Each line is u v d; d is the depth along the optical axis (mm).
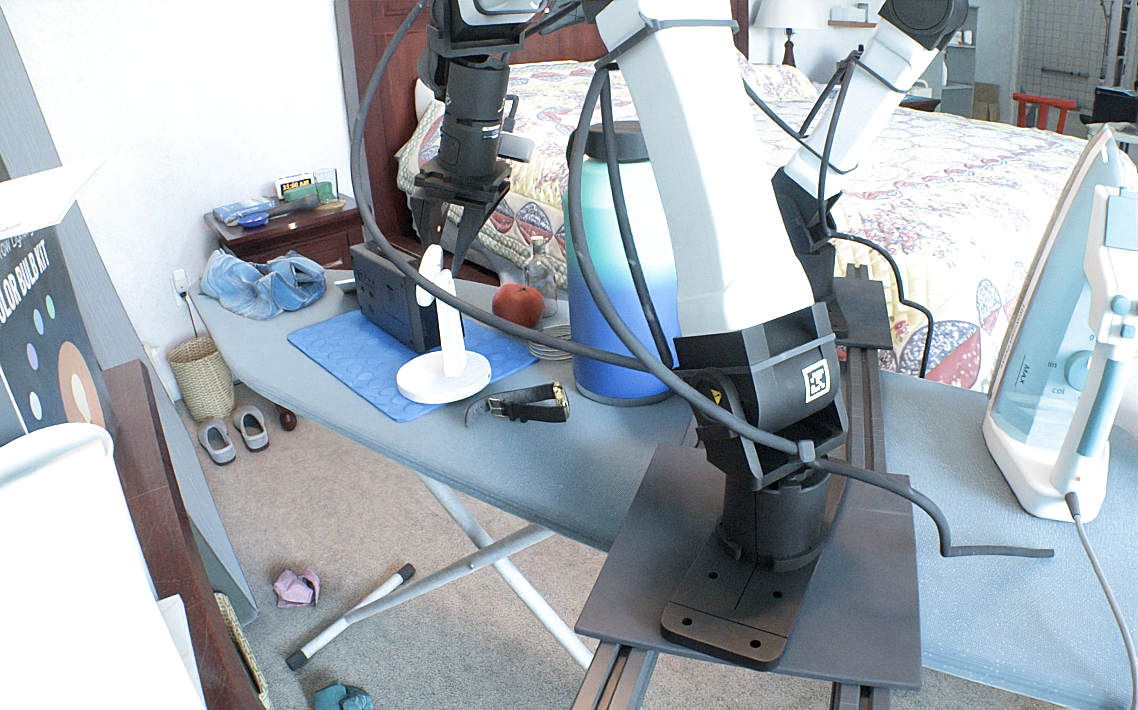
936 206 1161
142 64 1861
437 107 2201
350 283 902
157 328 2168
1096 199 405
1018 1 4702
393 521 1668
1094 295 398
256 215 1904
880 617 354
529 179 1696
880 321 717
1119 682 312
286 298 911
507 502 541
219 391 2113
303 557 1541
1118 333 377
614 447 594
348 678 1215
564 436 614
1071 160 1658
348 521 1668
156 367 2203
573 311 644
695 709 1137
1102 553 411
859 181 1355
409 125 2408
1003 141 1898
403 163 2253
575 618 1363
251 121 2169
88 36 1716
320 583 1457
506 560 944
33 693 163
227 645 271
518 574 942
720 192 348
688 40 342
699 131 345
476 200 632
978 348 940
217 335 864
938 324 947
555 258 1672
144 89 1894
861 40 4281
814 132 670
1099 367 394
